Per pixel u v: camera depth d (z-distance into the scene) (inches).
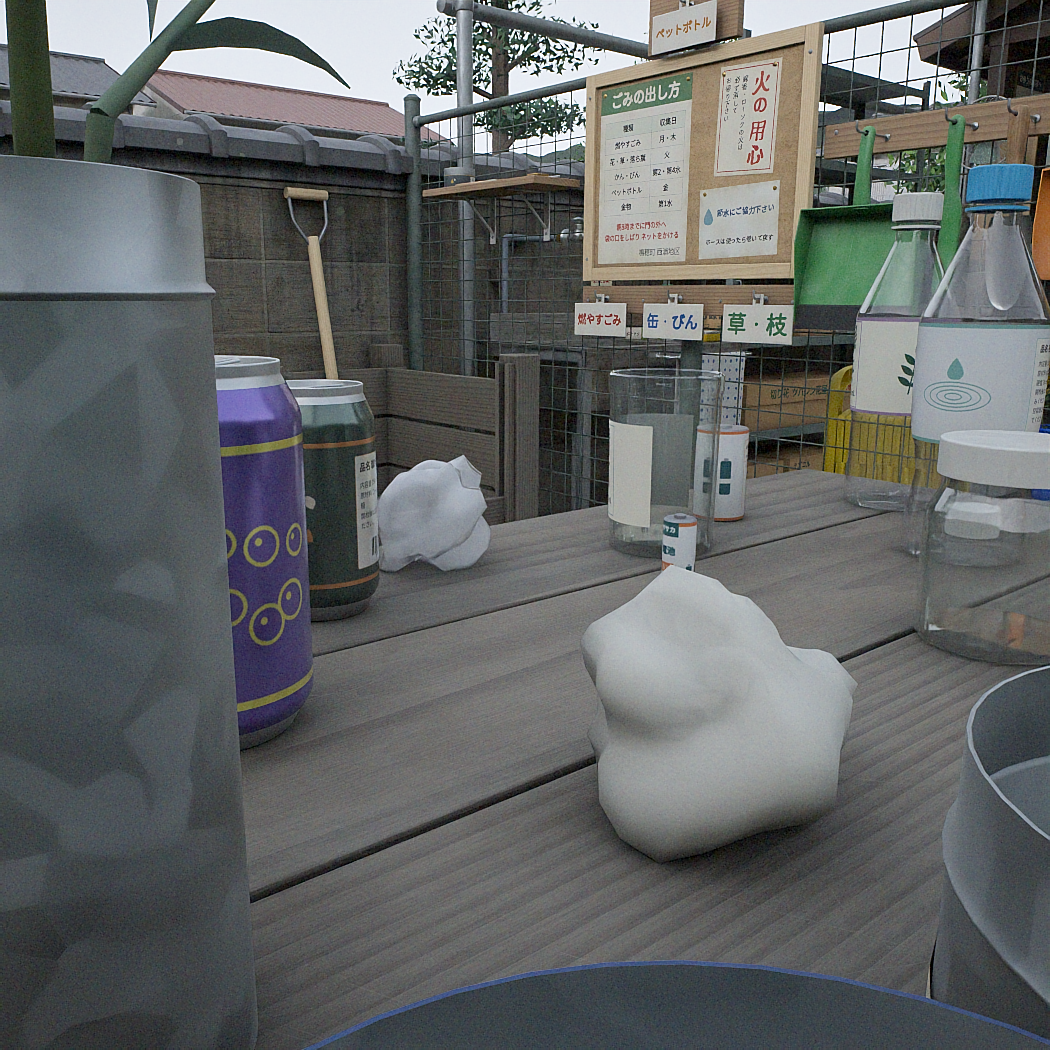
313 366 112.75
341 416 16.37
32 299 5.03
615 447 21.52
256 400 11.41
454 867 9.80
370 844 10.24
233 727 6.78
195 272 5.99
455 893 9.37
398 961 8.41
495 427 98.08
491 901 9.25
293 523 12.10
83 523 5.40
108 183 5.23
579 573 20.26
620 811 10.02
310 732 12.82
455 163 116.92
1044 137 205.44
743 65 76.14
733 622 10.18
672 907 9.17
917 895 9.36
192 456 5.98
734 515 24.99
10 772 5.48
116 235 5.31
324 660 15.36
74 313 5.18
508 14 117.51
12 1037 5.84
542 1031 3.41
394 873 9.69
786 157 74.42
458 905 9.19
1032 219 208.50
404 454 113.13
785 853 10.07
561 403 116.50
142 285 5.45
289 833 10.40
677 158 82.39
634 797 9.92
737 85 76.82
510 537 23.27
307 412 16.18
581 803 11.06
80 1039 5.96
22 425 5.14
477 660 15.39
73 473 5.32
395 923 8.92
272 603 11.90
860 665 15.25
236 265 104.84
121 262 5.35
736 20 75.81
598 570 20.49
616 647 10.36
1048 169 58.55
